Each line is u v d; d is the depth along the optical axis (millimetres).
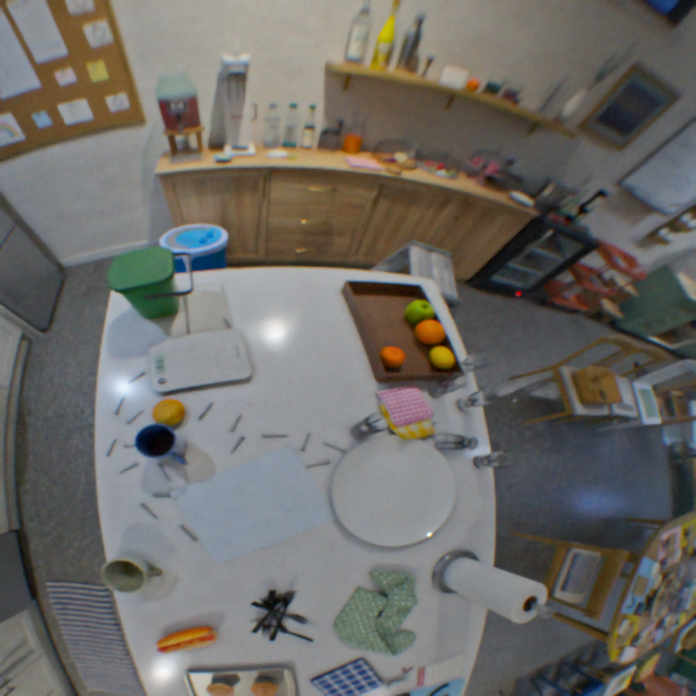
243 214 1056
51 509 1488
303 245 1340
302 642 575
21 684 998
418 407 583
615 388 972
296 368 602
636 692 935
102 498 588
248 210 1025
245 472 591
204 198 909
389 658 572
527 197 659
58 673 1377
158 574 530
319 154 697
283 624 577
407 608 562
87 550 1479
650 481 1516
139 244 1496
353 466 579
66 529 1483
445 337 572
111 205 1055
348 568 583
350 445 595
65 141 504
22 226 1016
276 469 591
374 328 605
